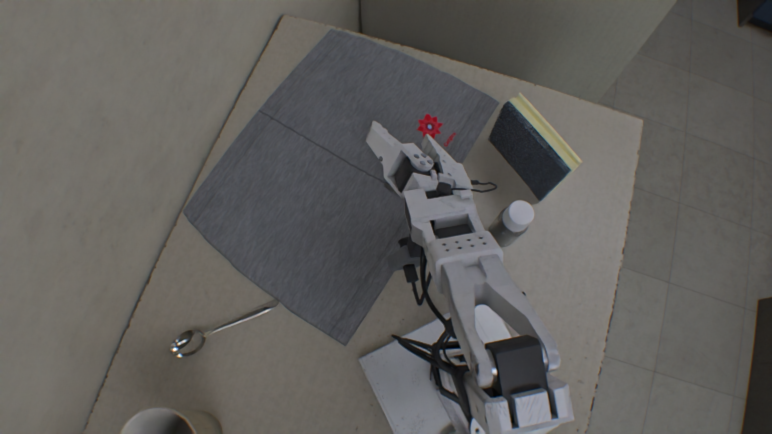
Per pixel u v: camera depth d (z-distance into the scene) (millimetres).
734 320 1394
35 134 327
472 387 285
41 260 372
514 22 938
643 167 1572
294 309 530
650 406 1315
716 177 1560
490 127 610
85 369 477
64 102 346
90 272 444
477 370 265
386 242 555
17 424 386
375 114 612
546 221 568
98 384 510
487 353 266
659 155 1587
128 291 522
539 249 556
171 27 446
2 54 276
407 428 478
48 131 339
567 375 508
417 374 496
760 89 1688
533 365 258
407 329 527
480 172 589
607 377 1347
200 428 416
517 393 256
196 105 543
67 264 407
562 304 534
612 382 1341
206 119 577
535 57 1013
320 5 825
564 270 548
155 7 412
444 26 1024
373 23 1095
